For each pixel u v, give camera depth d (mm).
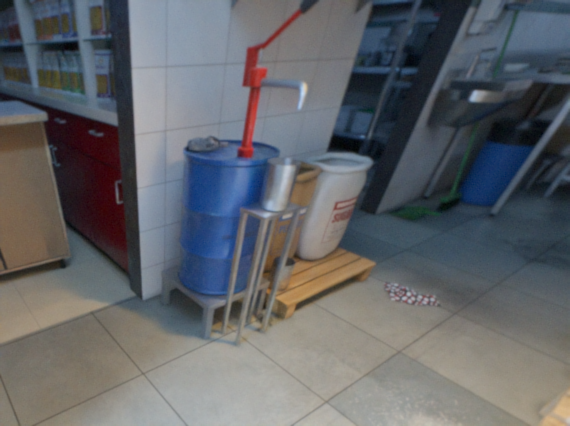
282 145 1736
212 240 1342
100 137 1573
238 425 1229
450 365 1439
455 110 2182
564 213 2689
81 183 1994
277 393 1340
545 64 2770
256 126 1577
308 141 1822
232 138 1544
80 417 1268
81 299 1871
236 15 1236
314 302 1811
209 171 1179
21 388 1383
